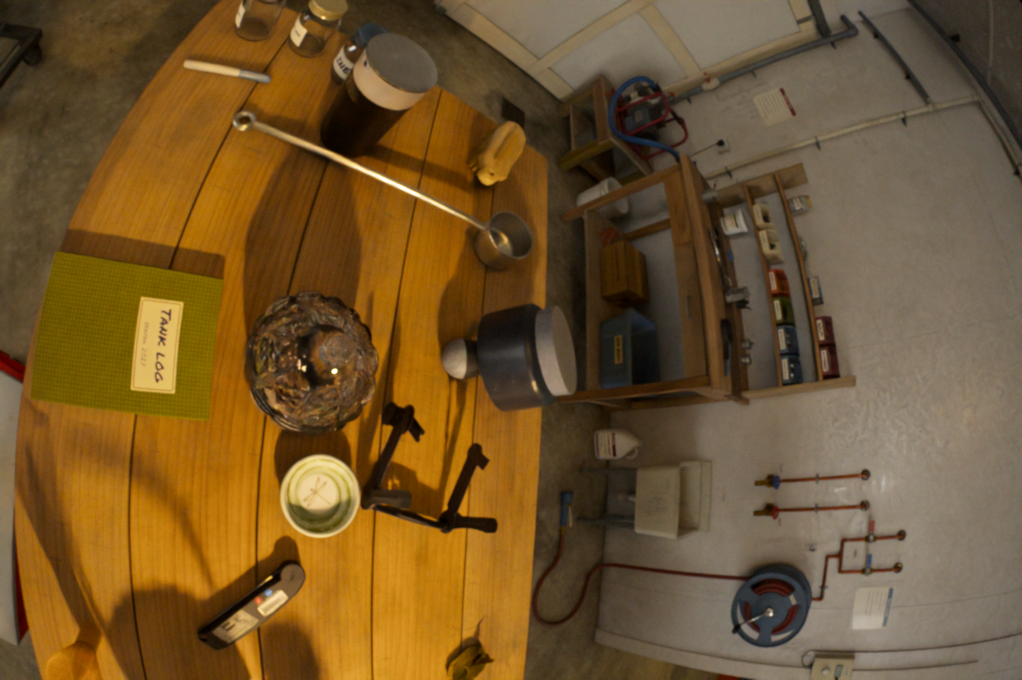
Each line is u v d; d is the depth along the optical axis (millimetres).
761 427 1684
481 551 561
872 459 1224
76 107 624
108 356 262
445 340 581
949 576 753
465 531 549
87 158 693
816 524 1349
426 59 401
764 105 1884
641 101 2079
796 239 1547
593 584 2059
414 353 542
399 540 476
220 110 371
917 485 1021
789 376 1490
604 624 2002
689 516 1824
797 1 1348
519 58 2276
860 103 1383
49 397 207
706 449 1878
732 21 1690
